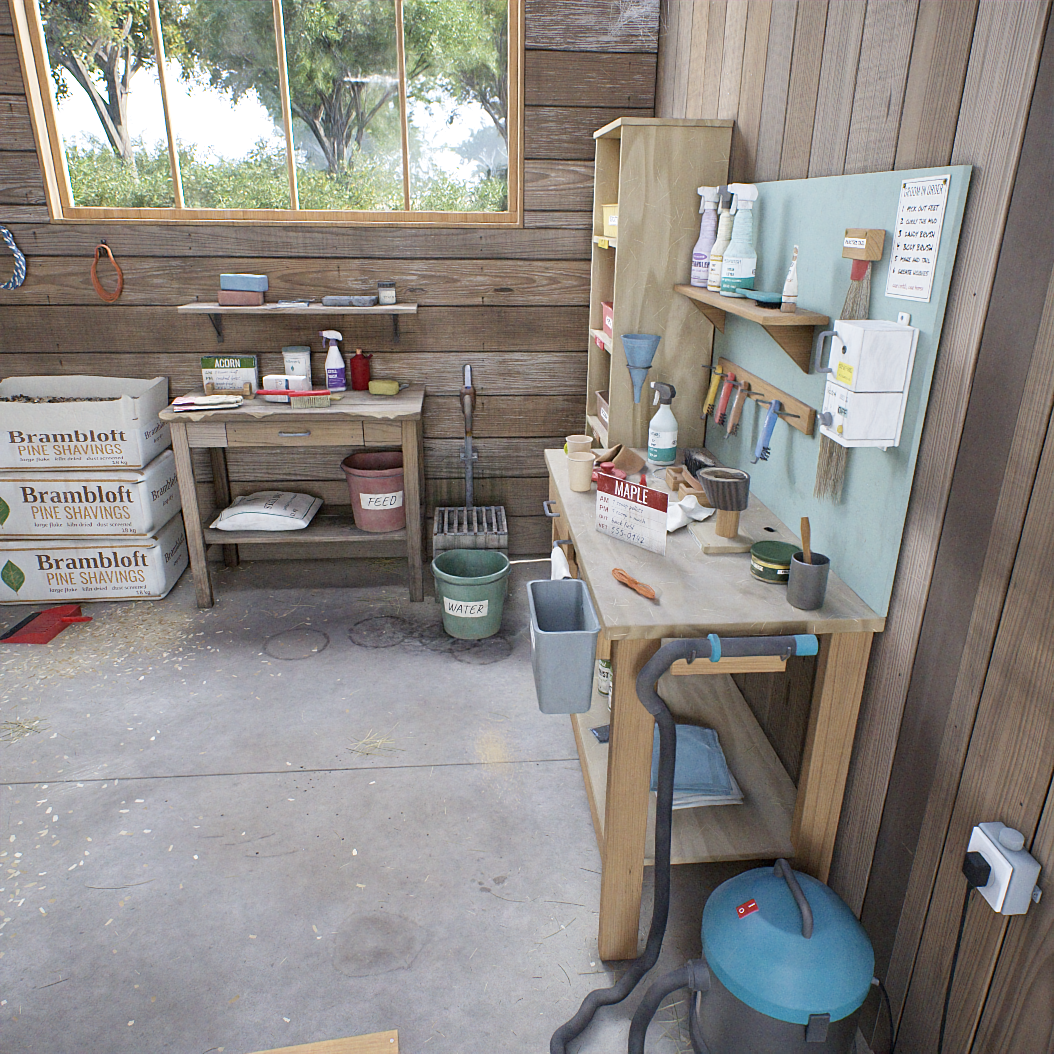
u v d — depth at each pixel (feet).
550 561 12.984
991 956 4.152
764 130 7.026
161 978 5.903
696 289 7.538
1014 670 3.935
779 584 5.551
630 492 6.075
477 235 11.353
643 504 6.009
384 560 12.939
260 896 6.614
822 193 5.803
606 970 6.007
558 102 10.835
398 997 5.782
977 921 4.262
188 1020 5.601
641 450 8.619
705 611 5.164
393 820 7.453
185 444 10.496
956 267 4.341
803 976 4.610
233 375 11.035
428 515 12.796
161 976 5.918
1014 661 3.934
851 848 5.672
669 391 7.885
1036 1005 3.831
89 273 11.116
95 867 6.884
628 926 5.973
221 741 8.523
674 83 9.930
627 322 8.412
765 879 5.115
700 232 7.685
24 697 9.241
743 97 7.531
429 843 7.188
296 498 11.954
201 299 11.357
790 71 6.466
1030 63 3.751
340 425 10.582
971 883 3.913
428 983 5.889
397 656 10.179
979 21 4.111
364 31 49.147
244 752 8.356
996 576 4.059
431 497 12.692
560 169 11.135
